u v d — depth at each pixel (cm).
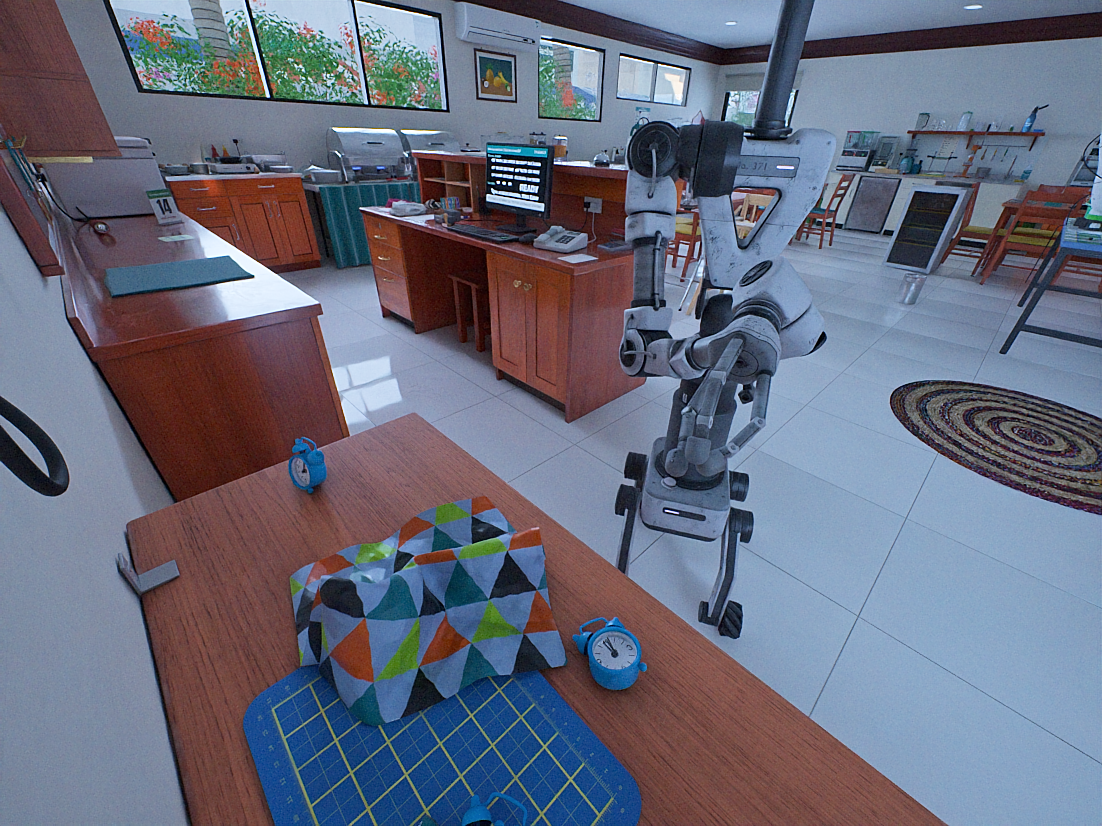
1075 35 554.6
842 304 399.6
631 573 146.1
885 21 606.0
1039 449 212.8
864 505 177.0
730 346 49.8
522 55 566.1
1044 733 109.5
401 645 32.5
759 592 141.4
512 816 27.5
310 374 113.7
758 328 51.4
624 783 29.1
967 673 121.5
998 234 484.8
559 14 576.6
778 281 56.5
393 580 32.2
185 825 27.1
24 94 107.5
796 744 31.6
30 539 25.6
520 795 28.4
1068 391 266.9
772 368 52.2
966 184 668.5
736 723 32.6
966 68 628.5
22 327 47.0
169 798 26.8
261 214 397.5
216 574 42.0
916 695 116.2
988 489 187.6
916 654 125.6
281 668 34.9
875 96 706.1
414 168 528.2
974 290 452.4
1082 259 583.0
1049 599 142.3
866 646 127.2
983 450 210.9
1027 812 96.3
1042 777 101.8
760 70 802.2
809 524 167.3
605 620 38.3
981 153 647.0
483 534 46.4
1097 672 122.8
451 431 212.2
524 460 195.0
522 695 33.4
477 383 253.5
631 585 42.4
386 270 305.6
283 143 433.2
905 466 199.4
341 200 418.5
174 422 97.4
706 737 31.8
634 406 237.0
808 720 32.9
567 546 46.2
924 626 133.0
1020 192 627.0
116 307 101.1
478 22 493.1
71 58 110.2
